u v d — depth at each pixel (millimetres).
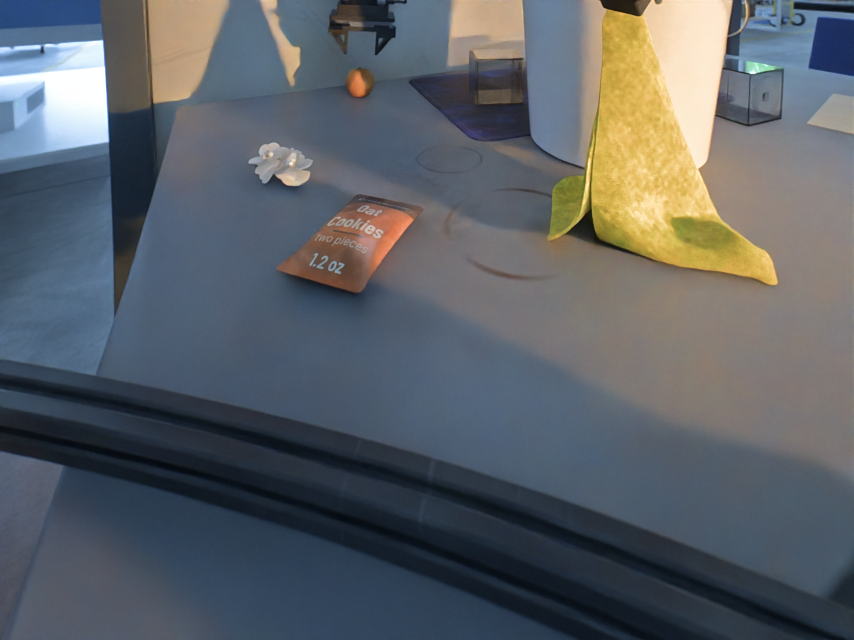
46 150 1759
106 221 1669
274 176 477
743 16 6143
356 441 197
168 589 175
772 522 193
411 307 295
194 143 567
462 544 169
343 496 180
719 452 215
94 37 1782
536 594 164
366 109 699
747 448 217
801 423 230
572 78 484
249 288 314
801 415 233
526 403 233
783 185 458
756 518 194
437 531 171
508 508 176
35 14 1686
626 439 218
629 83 371
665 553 166
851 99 744
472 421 224
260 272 329
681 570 163
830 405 240
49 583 180
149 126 747
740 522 192
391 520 175
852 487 207
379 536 178
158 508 197
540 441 216
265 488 188
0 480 888
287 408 232
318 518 184
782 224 391
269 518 189
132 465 205
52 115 2163
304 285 316
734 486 203
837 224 394
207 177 476
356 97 762
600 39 459
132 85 732
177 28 767
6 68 4181
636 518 191
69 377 233
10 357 1134
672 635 153
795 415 233
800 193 443
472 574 169
